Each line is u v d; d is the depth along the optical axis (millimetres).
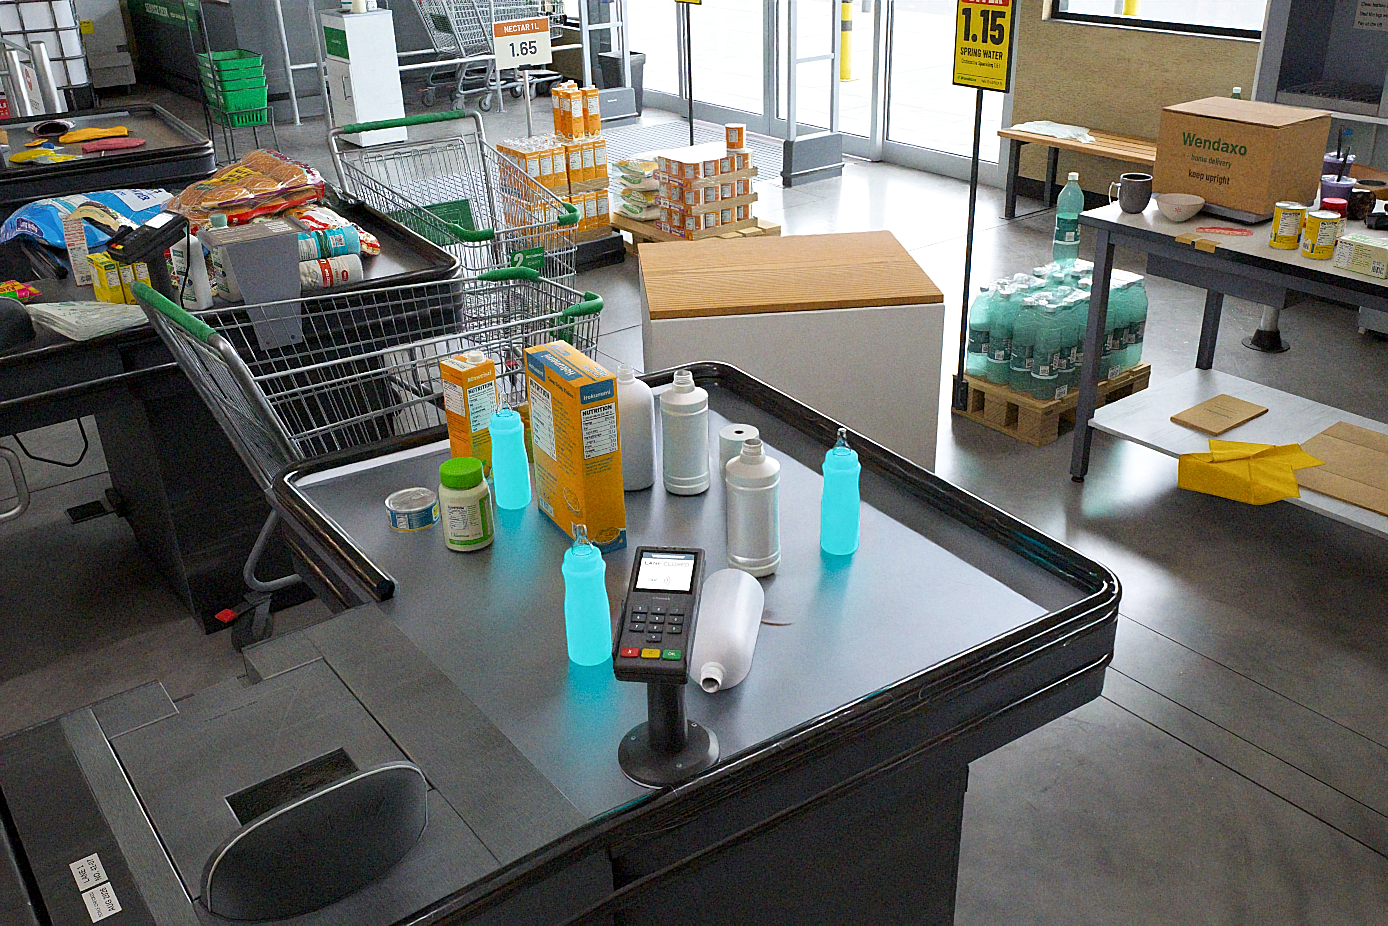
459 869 1342
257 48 9441
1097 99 6574
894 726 1578
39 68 6383
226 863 1244
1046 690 1734
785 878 1662
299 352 3108
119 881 1340
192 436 3074
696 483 2111
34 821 1428
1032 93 6892
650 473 2142
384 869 1339
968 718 1667
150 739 1556
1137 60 6323
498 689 1645
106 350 2852
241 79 7926
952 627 1747
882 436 3372
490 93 9871
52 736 1567
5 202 4430
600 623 1659
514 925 1330
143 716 1598
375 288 3143
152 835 1402
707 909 1581
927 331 3251
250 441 2958
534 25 5882
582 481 1883
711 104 9170
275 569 3333
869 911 1819
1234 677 3027
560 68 10724
